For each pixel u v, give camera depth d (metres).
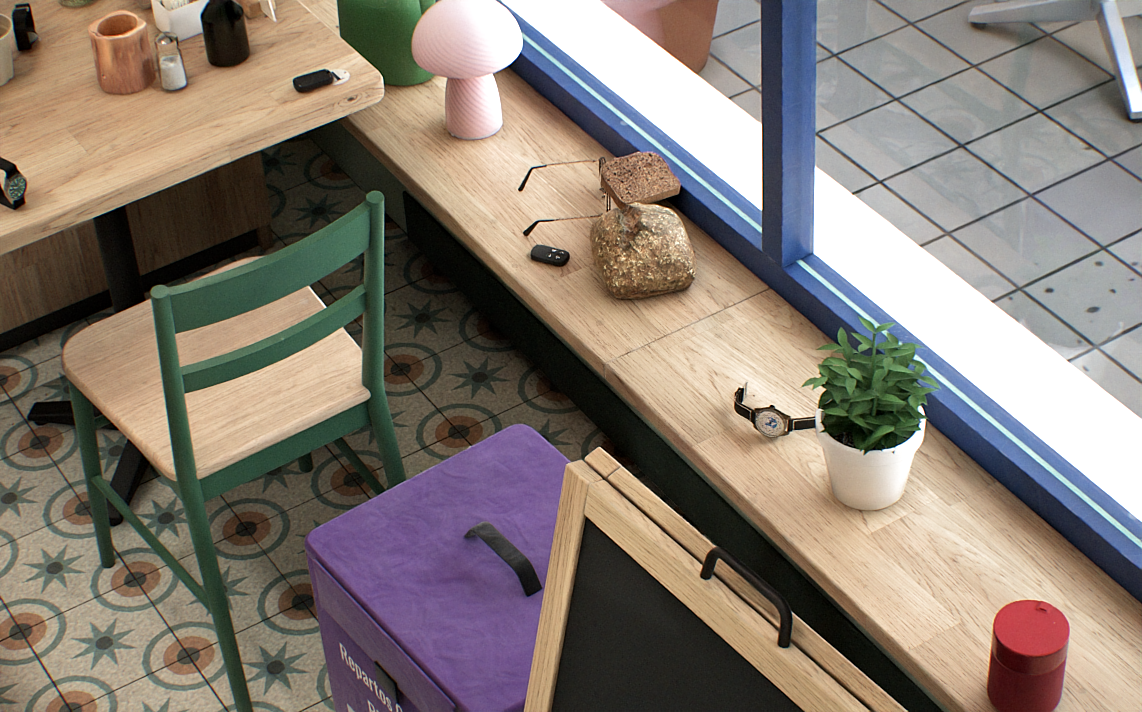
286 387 3.299
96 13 3.560
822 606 3.415
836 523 2.997
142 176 3.214
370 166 4.359
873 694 2.174
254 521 3.762
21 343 4.146
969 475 3.050
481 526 3.028
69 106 3.363
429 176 3.637
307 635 3.561
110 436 3.942
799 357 3.253
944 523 2.985
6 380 4.073
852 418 2.889
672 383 3.226
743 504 3.053
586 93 3.699
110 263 3.674
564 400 3.944
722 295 3.368
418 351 4.067
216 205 4.172
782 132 3.177
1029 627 2.671
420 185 3.620
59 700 3.484
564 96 3.725
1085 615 2.847
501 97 3.795
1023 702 2.692
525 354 4.036
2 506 3.822
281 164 4.529
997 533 2.965
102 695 3.488
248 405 3.274
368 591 2.995
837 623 3.394
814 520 3.003
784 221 3.277
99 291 4.131
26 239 3.150
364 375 3.274
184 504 3.200
